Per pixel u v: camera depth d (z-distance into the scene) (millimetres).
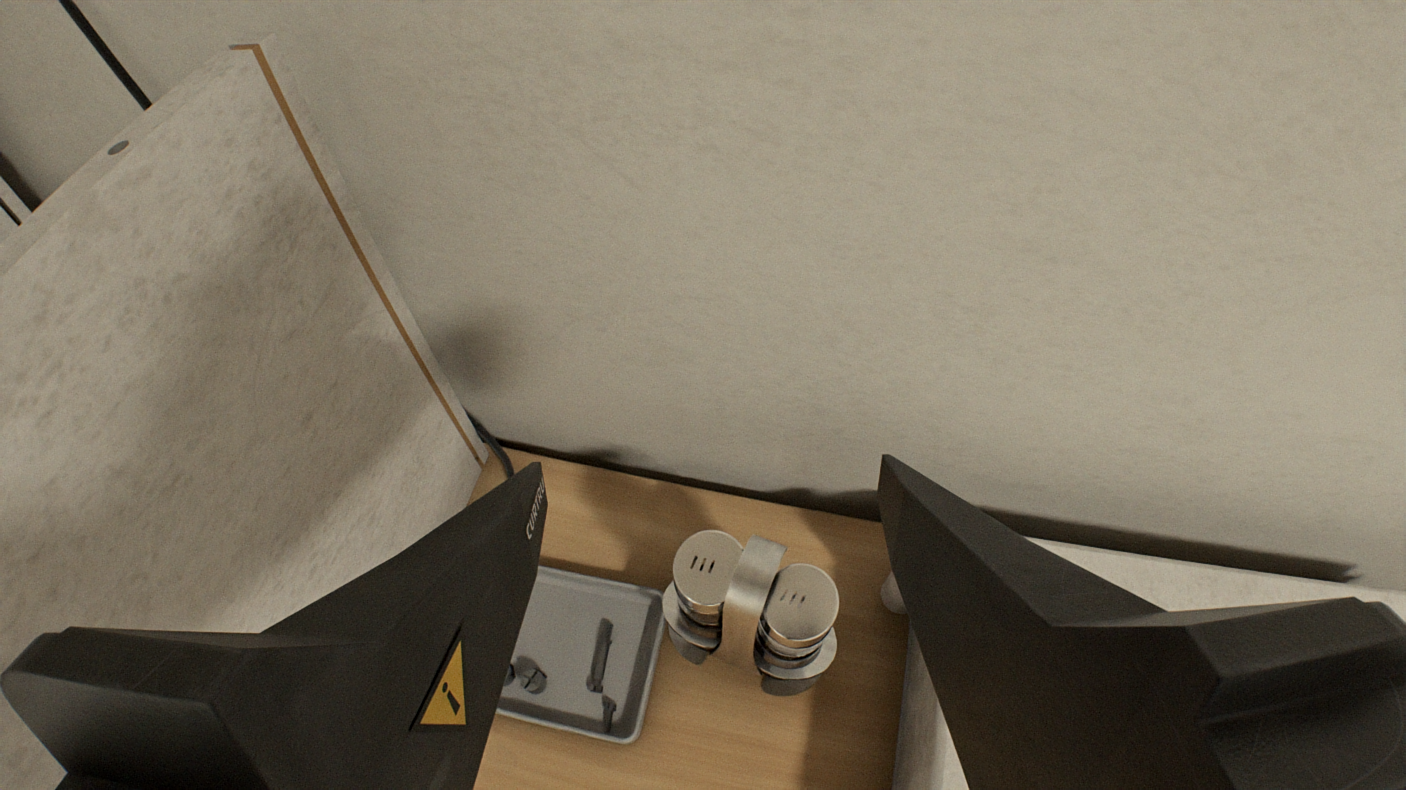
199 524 234
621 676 402
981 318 314
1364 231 217
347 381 320
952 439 402
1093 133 224
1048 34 199
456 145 296
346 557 339
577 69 252
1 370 148
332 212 286
